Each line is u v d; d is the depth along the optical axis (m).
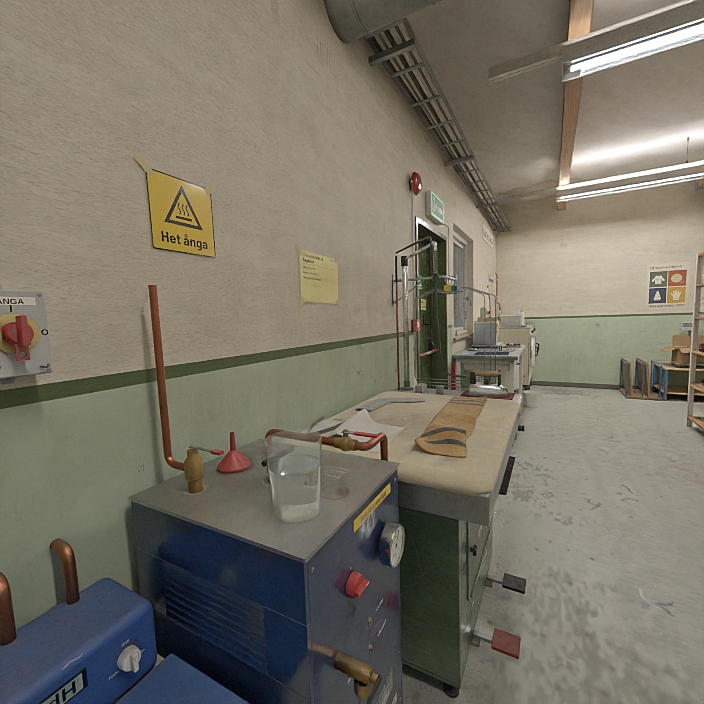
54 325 0.751
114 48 0.844
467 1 2.212
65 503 0.775
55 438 0.756
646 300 5.613
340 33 1.675
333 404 1.722
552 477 2.897
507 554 1.999
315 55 1.540
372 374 2.094
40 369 0.663
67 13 0.763
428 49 2.595
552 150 4.307
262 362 1.291
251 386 1.246
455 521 1.178
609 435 3.807
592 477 2.876
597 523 2.261
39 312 0.660
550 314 6.254
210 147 1.081
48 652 0.633
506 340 5.421
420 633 1.285
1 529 0.686
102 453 0.836
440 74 2.868
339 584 0.723
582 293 6.001
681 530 2.167
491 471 0.992
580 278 5.991
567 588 1.744
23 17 0.702
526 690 1.286
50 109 0.740
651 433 3.827
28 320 0.643
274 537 0.672
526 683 1.310
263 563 0.662
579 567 1.883
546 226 6.142
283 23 1.358
